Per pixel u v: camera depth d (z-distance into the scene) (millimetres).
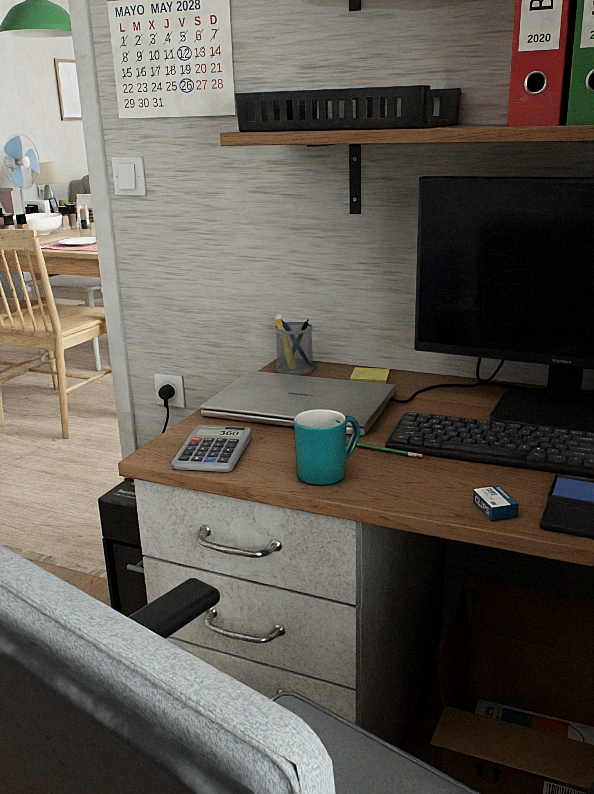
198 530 1259
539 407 1401
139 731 413
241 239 1723
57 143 6702
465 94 1431
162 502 1271
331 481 1152
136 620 970
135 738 411
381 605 1307
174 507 1264
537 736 1379
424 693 1775
